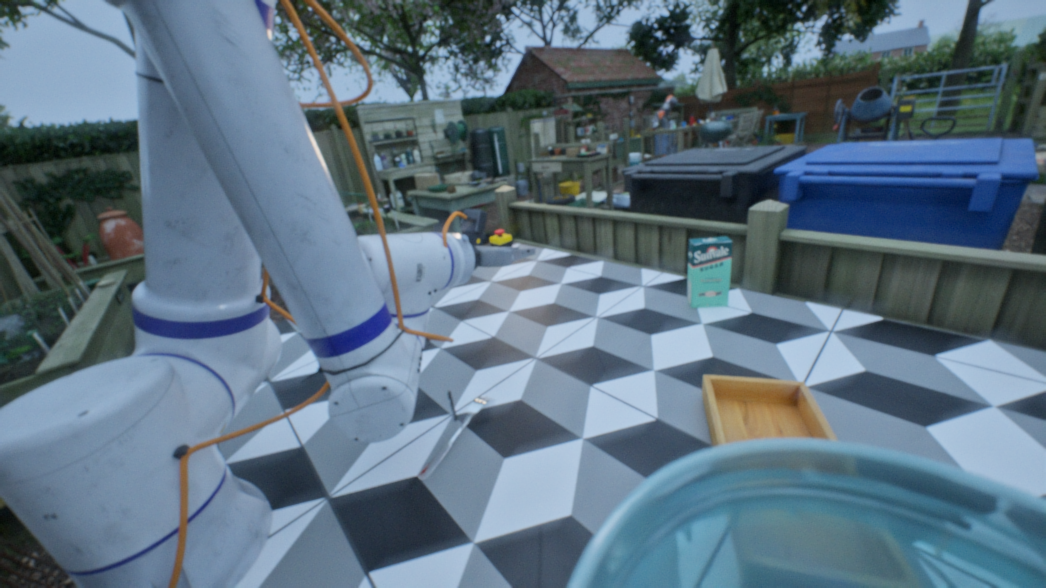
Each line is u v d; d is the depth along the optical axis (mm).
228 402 529
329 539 517
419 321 600
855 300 944
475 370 840
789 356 753
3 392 1716
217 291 517
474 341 956
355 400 440
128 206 4421
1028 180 923
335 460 647
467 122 7153
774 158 1522
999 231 991
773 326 856
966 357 688
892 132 5357
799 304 929
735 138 7963
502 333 976
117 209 4367
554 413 688
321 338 419
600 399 707
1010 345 702
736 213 1464
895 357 712
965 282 792
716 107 10717
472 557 473
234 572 471
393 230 3177
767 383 621
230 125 337
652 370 766
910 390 633
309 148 386
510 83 10506
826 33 9961
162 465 419
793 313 895
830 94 8826
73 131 4248
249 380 581
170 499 426
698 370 748
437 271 593
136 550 408
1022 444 519
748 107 10140
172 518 428
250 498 531
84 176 4139
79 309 2811
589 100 9171
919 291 848
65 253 4163
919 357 704
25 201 3891
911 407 601
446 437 666
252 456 679
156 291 496
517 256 763
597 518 499
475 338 969
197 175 459
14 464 345
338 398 437
